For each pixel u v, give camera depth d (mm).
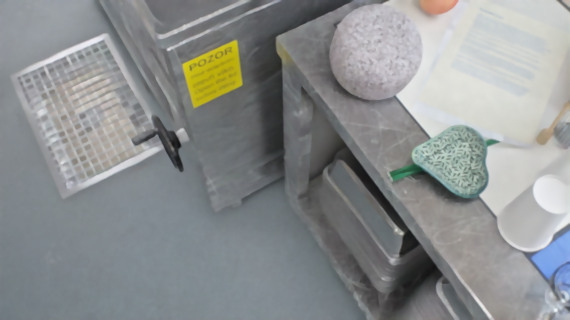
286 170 1508
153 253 1738
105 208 1810
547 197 781
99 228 1776
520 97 994
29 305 1654
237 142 1420
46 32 2171
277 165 1653
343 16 1086
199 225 1784
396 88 942
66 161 1895
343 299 1673
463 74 1017
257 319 1642
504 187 908
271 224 1788
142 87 2044
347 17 944
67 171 1886
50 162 1890
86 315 1642
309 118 1216
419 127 963
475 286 830
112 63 2165
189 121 1232
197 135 1294
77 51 2130
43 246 1745
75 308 1652
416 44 929
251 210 1811
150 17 1011
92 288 1682
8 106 2001
